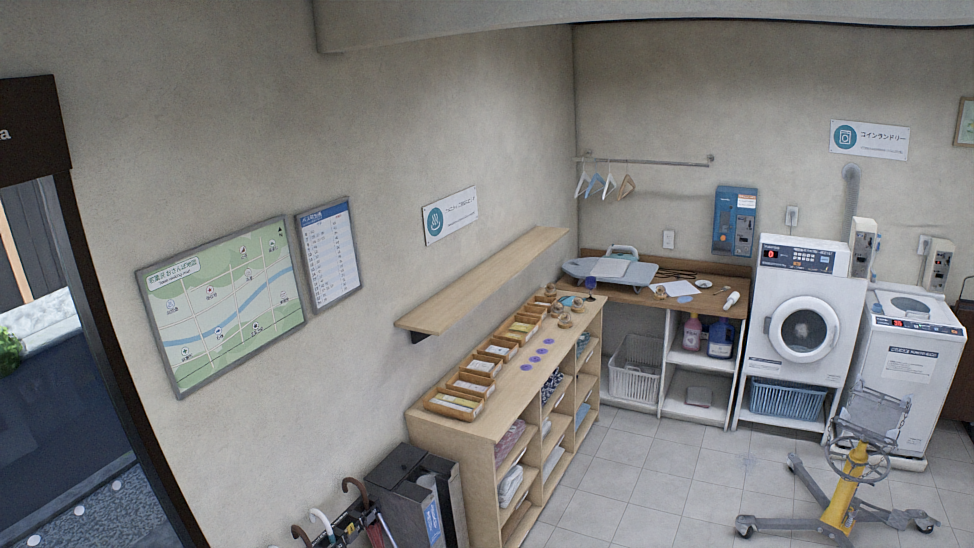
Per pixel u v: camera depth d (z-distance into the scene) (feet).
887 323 7.603
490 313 8.712
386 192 5.999
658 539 7.772
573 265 11.059
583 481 9.271
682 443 9.943
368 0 4.260
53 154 2.709
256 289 4.510
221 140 3.992
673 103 10.063
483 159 7.880
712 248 10.157
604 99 10.741
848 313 8.073
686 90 9.833
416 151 6.395
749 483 8.619
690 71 9.648
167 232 3.673
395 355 6.538
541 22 3.823
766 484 8.513
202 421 4.119
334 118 5.105
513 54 8.309
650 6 3.225
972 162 7.405
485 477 6.550
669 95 10.041
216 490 4.273
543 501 8.517
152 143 3.438
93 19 2.811
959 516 6.810
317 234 5.102
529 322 8.935
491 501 6.680
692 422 10.525
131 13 3.045
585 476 9.391
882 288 8.651
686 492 8.677
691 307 9.462
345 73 5.132
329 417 5.577
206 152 3.883
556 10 3.550
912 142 7.886
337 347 5.586
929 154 7.781
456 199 7.308
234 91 4.014
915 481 7.696
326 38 4.631
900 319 7.559
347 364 5.759
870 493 7.714
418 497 5.760
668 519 8.147
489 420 6.551
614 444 10.165
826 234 9.399
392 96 5.844
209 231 4.023
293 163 4.729
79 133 2.906
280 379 4.901
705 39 9.255
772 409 9.704
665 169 10.657
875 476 8.061
